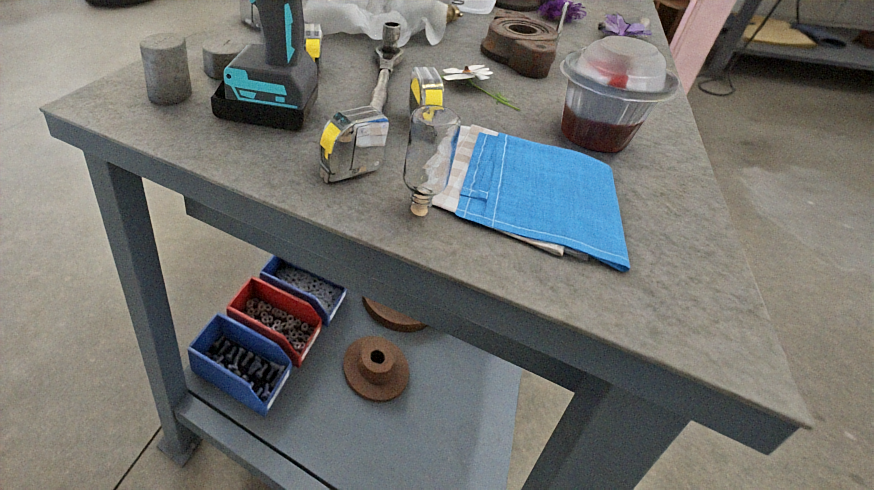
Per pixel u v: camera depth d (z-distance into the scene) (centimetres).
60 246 152.8
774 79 264.7
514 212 40.5
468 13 89.7
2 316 130.3
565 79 65.3
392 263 38.7
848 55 246.1
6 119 220.8
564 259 37.2
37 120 220.3
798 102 241.6
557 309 33.2
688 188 45.0
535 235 38.4
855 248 156.3
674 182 45.7
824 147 206.6
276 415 90.9
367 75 65.8
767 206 172.9
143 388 113.6
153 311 77.3
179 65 56.6
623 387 32.6
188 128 53.5
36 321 129.1
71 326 127.8
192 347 95.6
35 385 114.1
